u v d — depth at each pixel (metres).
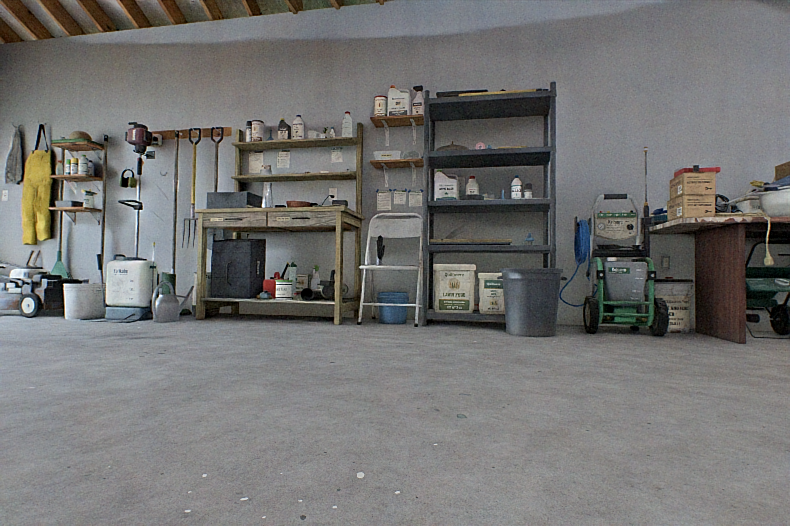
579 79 3.664
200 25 4.379
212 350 2.193
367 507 0.734
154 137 4.323
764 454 0.979
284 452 0.954
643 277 2.973
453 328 3.247
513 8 3.788
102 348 2.207
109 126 4.548
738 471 0.891
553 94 3.220
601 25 3.644
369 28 4.035
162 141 4.419
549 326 2.850
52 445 0.975
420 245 3.567
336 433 1.073
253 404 1.300
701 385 1.608
